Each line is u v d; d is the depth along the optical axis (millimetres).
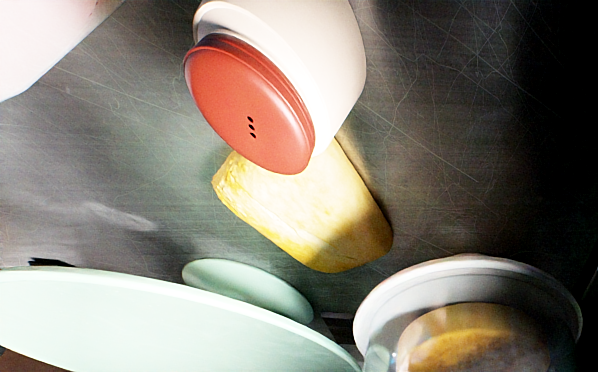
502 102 178
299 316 339
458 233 267
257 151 105
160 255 253
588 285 369
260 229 208
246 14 91
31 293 164
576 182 233
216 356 255
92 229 224
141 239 236
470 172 216
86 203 205
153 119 166
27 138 168
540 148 205
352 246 228
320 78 110
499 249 292
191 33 138
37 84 148
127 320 196
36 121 161
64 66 143
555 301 234
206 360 259
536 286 212
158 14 132
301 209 194
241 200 188
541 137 199
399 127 184
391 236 249
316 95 110
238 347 245
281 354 265
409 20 142
